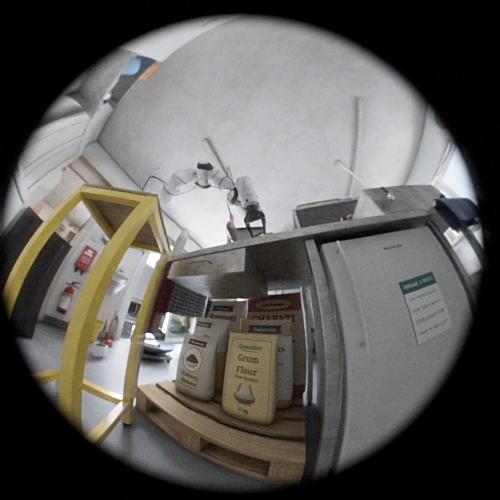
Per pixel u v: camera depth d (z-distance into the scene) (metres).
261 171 1.543
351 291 0.286
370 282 0.270
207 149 1.269
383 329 0.192
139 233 0.518
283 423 0.244
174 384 0.482
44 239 0.143
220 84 0.662
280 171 1.511
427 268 0.176
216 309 0.978
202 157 1.396
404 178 1.002
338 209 0.975
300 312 0.728
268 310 0.810
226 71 0.544
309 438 0.186
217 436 0.183
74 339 0.102
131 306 6.328
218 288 0.672
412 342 0.127
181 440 0.167
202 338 0.612
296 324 0.678
